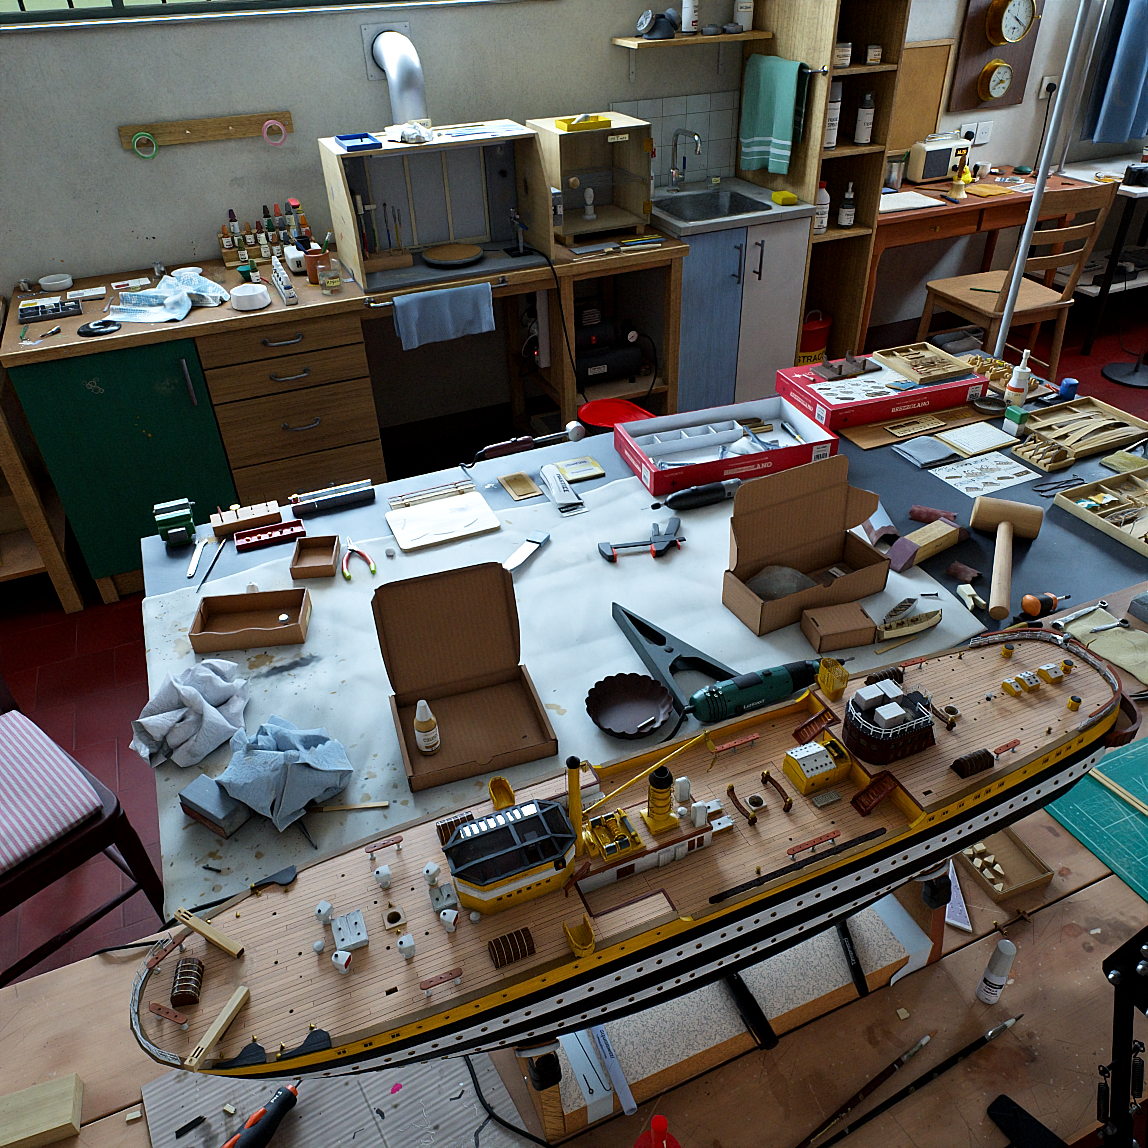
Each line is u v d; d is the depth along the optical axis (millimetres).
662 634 1388
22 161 2639
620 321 3611
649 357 3456
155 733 1218
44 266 2796
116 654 2622
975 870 1023
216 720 1243
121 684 2515
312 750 1157
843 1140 814
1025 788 879
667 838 799
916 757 868
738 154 3509
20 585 2918
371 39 2828
